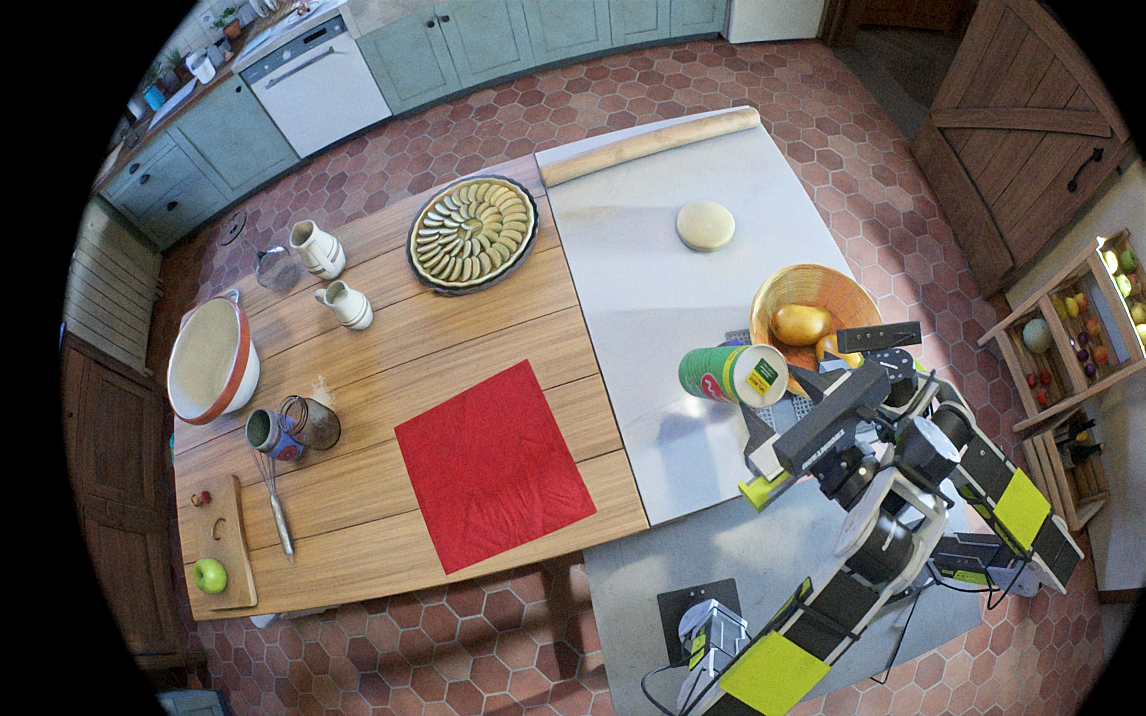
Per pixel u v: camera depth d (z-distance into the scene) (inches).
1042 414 56.66
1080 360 48.50
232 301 31.65
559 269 36.52
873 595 13.81
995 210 63.22
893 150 83.81
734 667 15.13
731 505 35.29
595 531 30.50
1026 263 59.25
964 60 56.89
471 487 31.67
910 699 53.06
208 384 34.10
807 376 20.00
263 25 59.29
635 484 31.38
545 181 37.84
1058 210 48.17
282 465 32.67
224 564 29.28
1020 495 17.20
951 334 70.74
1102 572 52.45
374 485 31.96
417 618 61.19
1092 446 52.52
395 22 67.66
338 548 30.54
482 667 58.81
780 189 38.15
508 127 88.75
